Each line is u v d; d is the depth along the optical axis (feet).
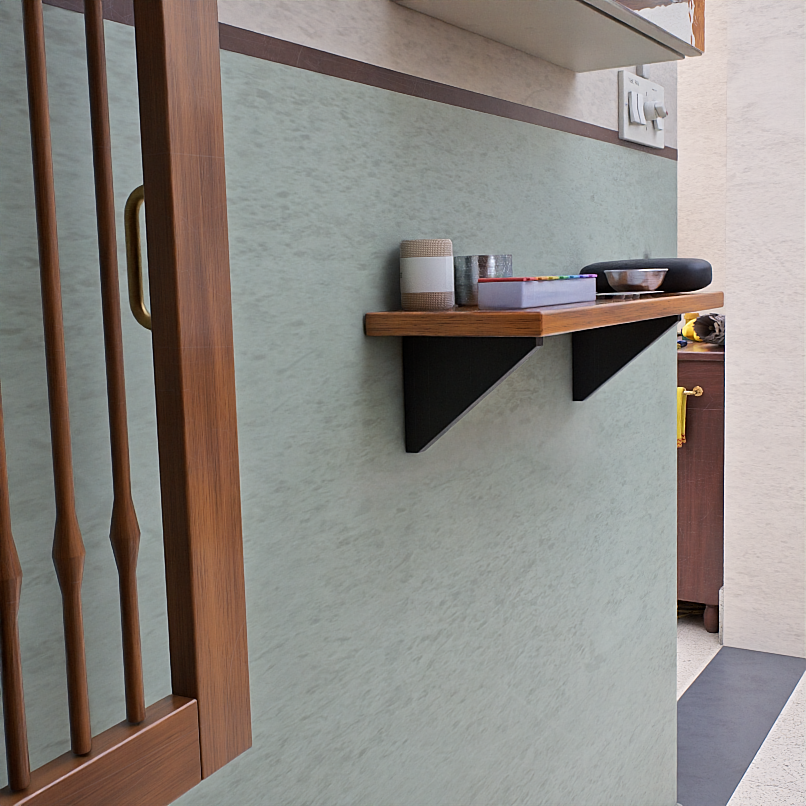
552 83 4.026
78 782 1.695
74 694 1.719
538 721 4.127
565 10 3.186
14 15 1.942
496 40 3.574
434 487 3.352
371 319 2.948
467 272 3.228
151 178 1.873
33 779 1.660
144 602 2.279
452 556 3.471
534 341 2.923
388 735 3.166
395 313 2.909
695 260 4.013
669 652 5.579
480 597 3.657
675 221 5.400
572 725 4.435
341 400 2.891
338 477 2.891
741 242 9.093
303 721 2.793
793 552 9.165
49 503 2.051
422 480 3.285
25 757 1.617
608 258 4.599
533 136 3.893
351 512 2.952
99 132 1.731
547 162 4.009
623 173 4.722
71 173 2.068
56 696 2.083
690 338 10.924
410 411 3.156
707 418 9.631
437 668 3.411
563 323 2.804
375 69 2.973
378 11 2.981
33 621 2.028
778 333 9.021
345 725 2.965
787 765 7.261
